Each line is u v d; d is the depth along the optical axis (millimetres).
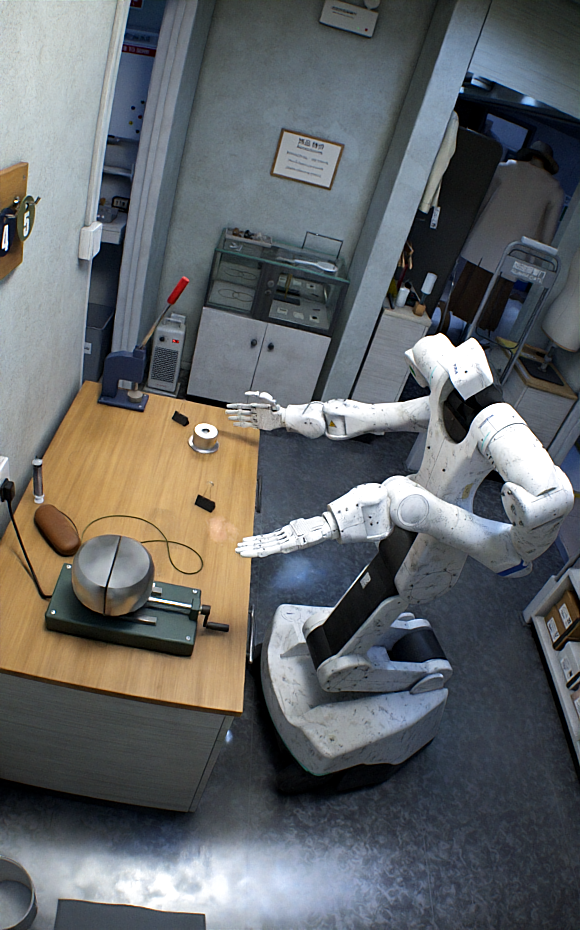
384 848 1626
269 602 2328
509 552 1140
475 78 4045
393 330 2987
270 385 3184
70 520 1305
